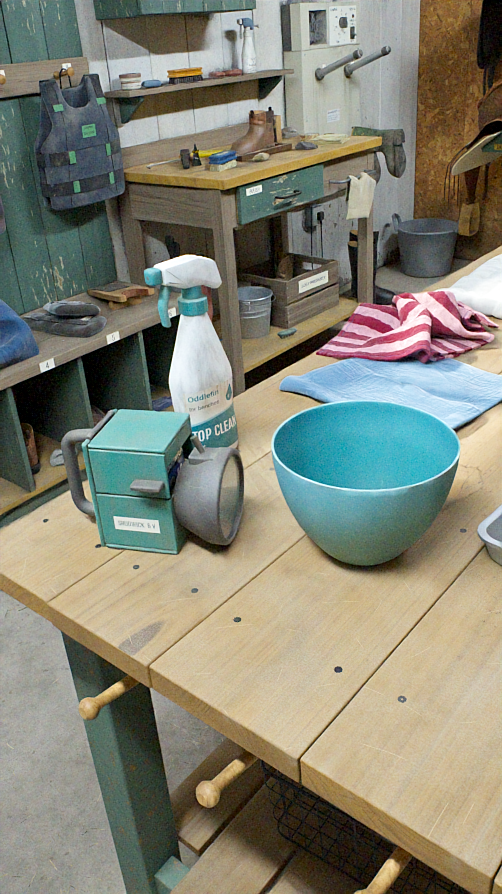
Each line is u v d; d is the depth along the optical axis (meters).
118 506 0.787
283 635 0.686
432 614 0.697
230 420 0.961
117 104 2.696
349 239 3.774
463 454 0.945
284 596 0.733
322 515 0.696
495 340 1.262
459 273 1.596
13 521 2.331
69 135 2.411
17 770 1.530
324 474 0.832
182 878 1.090
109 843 1.378
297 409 1.085
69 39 2.462
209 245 3.249
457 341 1.254
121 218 2.827
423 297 1.273
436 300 1.256
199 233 3.183
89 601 0.745
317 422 0.819
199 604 0.731
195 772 1.225
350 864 1.034
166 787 1.064
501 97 3.415
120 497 0.781
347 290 3.991
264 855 1.094
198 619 0.712
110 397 2.750
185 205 2.609
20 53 2.345
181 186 2.584
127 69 2.689
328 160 2.882
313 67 3.309
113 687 0.750
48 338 2.379
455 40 3.977
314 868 1.072
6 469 2.367
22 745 1.584
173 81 2.751
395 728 0.588
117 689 0.750
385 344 1.223
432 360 1.176
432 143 4.286
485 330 1.278
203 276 0.872
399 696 0.615
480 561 0.759
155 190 2.671
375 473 0.836
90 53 2.557
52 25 2.403
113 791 1.025
